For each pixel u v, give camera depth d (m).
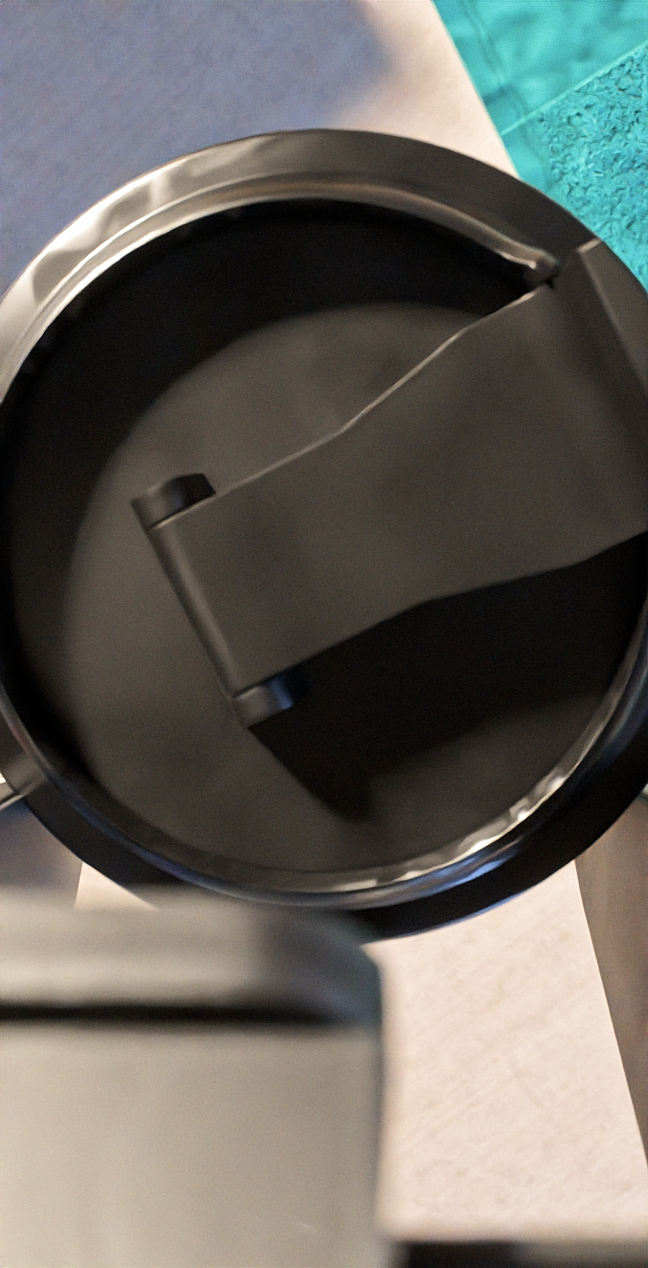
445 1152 0.406
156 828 0.118
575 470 0.104
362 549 0.106
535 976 0.390
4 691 0.112
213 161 0.117
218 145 0.117
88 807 0.113
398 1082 0.400
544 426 0.103
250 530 0.107
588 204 0.331
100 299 0.113
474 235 0.104
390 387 0.112
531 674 0.114
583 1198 0.408
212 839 0.118
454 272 0.110
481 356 0.103
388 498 0.105
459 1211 0.411
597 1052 0.395
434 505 0.105
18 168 0.338
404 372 0.112
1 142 0.337
